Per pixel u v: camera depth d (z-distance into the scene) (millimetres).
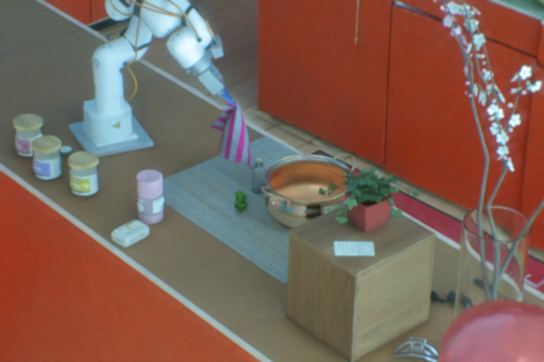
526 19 5257
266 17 6206
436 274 3916
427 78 5692
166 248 3994
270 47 6257
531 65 5316
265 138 4488
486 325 1125
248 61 6868
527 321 1104
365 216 3577
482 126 5585
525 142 5467
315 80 6137
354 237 3595
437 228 5726
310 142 6263
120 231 4008
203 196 4211
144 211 4072
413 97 5781
